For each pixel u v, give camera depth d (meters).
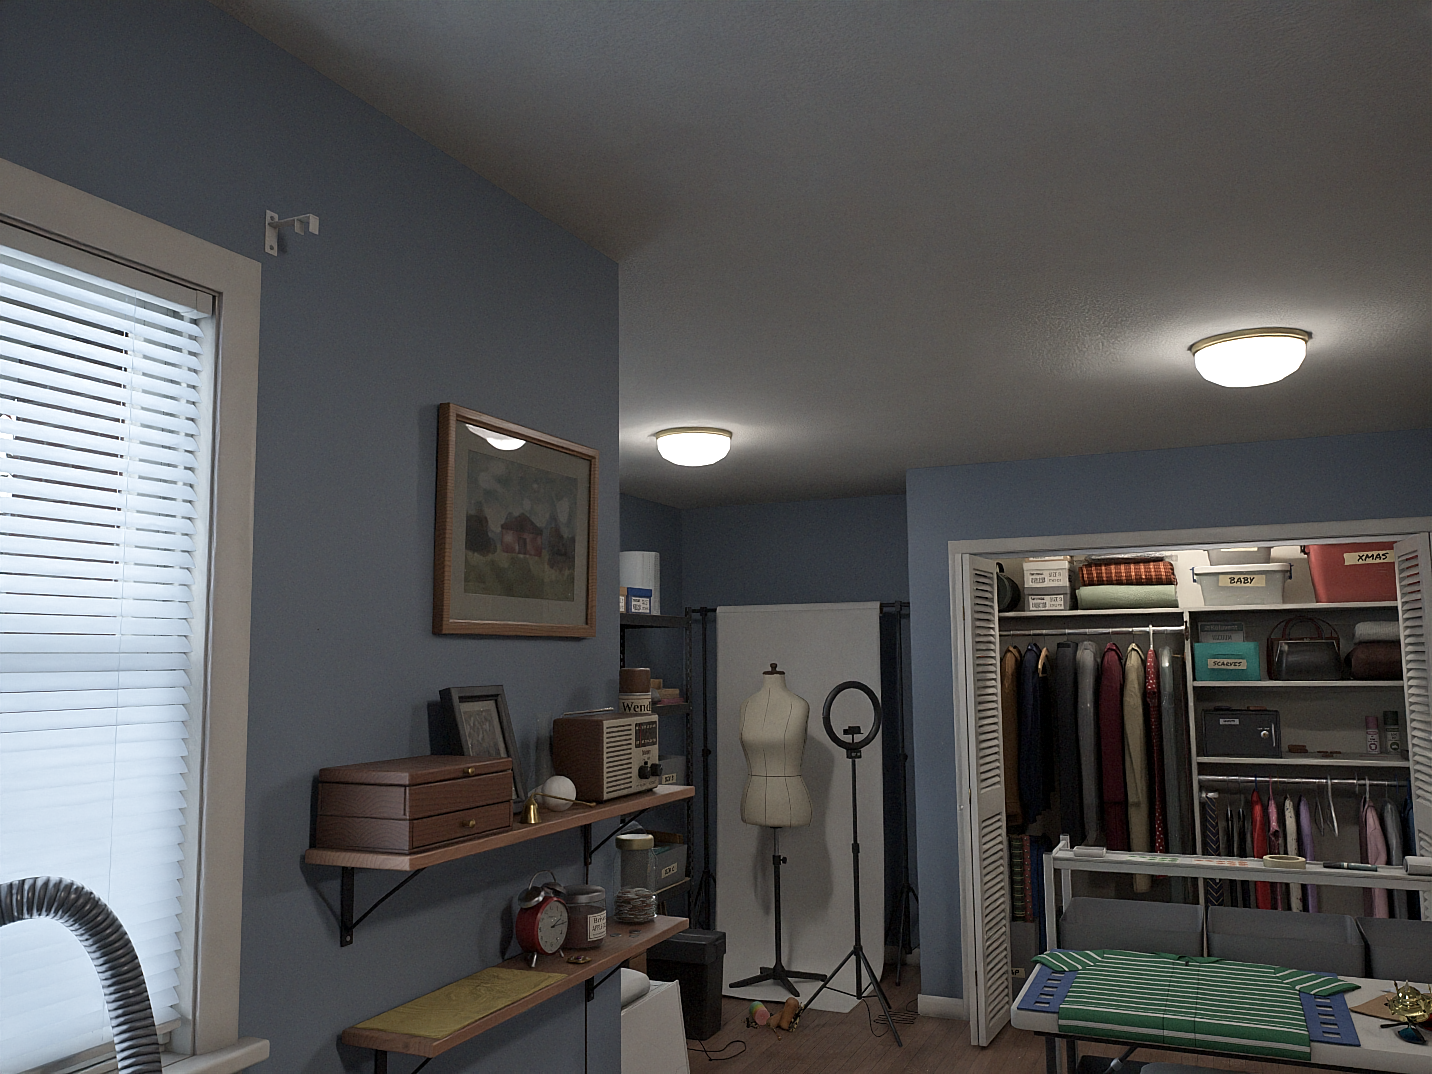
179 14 1.479
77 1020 1.296
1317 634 5.257
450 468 1.904
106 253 1.362
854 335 3.142
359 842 1.563
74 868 1.301
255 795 1.525
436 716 1.881
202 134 1.503
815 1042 4.764
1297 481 4.709
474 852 1.638
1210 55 1.692
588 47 1.650
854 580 6.260
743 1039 4.812
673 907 6.353
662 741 6.339
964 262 2.569
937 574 5.273
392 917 1.757
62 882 1.164
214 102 1.524
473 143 1.951
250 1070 1.492
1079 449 4.925
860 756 5.058
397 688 1.796
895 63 1.704
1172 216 2.313
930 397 3.904
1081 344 3.259
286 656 1.588
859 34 1.624
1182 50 1.677
